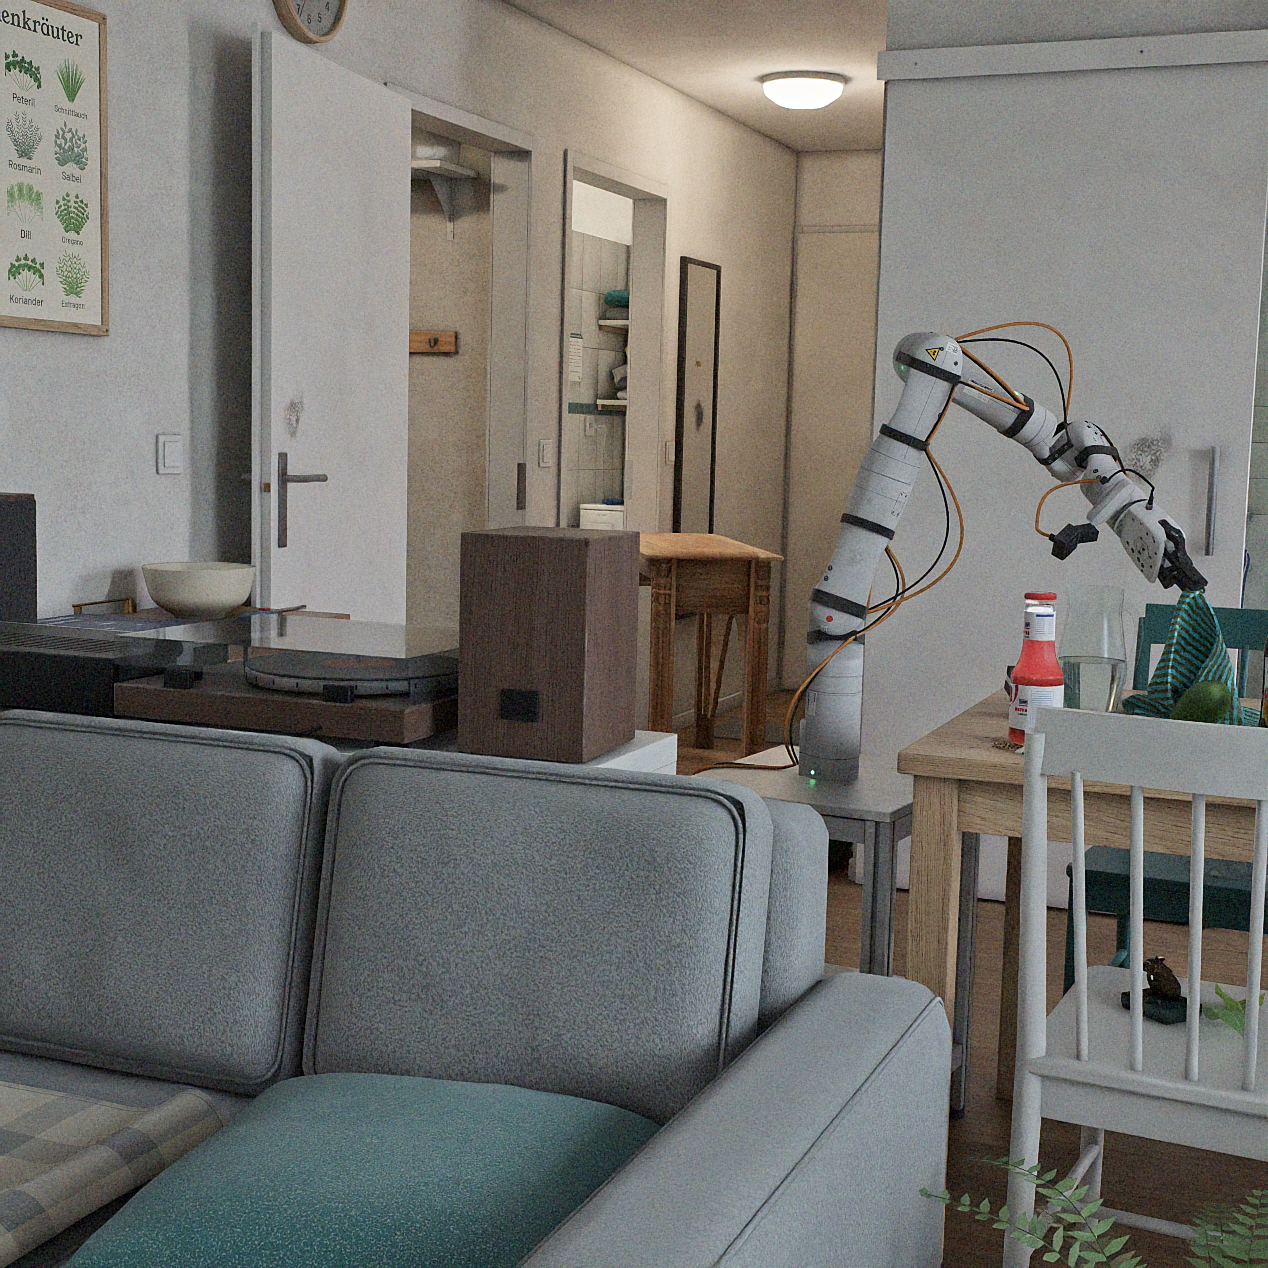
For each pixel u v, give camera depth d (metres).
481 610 2.260
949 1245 2.695
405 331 4.920
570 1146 1.630
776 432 8.236
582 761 2.238
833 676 2.973
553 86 5.856
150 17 3.972
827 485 8.319
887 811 2.758
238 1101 2.020
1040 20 4.503
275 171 4.110
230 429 4.343
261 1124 1.648
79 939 2.084
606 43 6.045
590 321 8.260
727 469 7.653
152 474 4.080
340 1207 1.486
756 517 8.052
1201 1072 2.130
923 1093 1.839
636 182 6.510
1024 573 4.584
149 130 3.993
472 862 1.902
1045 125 4.464
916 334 2.939
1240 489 4.373
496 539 2.244
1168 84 4.349
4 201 3.570
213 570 3.805
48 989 2.099
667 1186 1.414
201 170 4.174
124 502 3.996
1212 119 4.320
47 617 3.789
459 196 5.945
